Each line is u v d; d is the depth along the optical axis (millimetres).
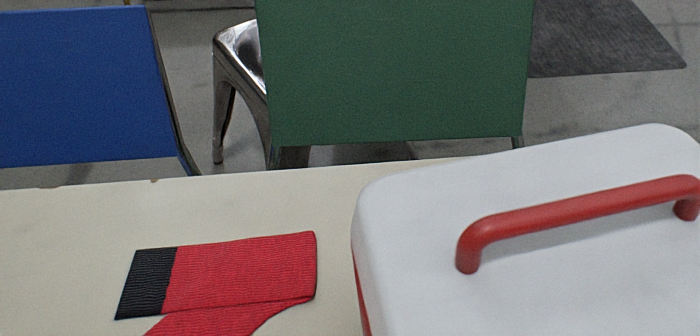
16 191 593
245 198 588
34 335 469
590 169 396
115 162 1627
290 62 850
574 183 385
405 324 304
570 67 2001
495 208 367
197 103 1841
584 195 331
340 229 557
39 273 516
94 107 842
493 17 842
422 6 827
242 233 552
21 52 795
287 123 894
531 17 846
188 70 1984
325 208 578
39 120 841
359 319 482
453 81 883
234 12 2303
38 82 816
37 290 502
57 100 831
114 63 816
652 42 2133
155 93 842
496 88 894
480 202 371
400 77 874
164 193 592
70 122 848
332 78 866
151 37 808
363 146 1687
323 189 598
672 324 305
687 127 1766
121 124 858
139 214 570
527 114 1809
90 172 1596
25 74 809
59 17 779
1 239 545
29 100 826
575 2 2370
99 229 555
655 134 425
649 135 424
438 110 904
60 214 569
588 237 350
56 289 503
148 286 503
